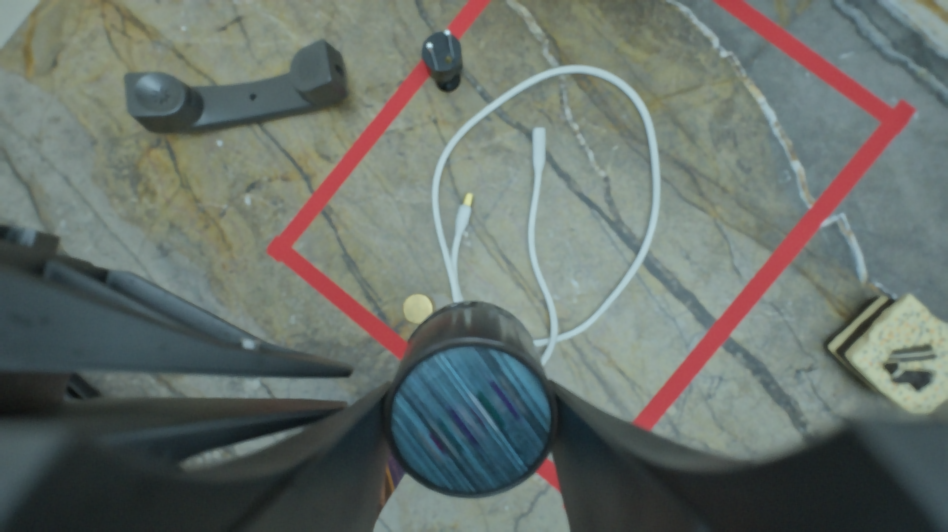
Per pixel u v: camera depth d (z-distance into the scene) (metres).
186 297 0.409
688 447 0.074
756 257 0.380
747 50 0.391
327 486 0.079
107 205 0.420
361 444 0.100
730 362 0.376
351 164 0.407
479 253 0.395
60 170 0.425
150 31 0.427
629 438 0.081
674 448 0.074
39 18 0.436
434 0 0.412
